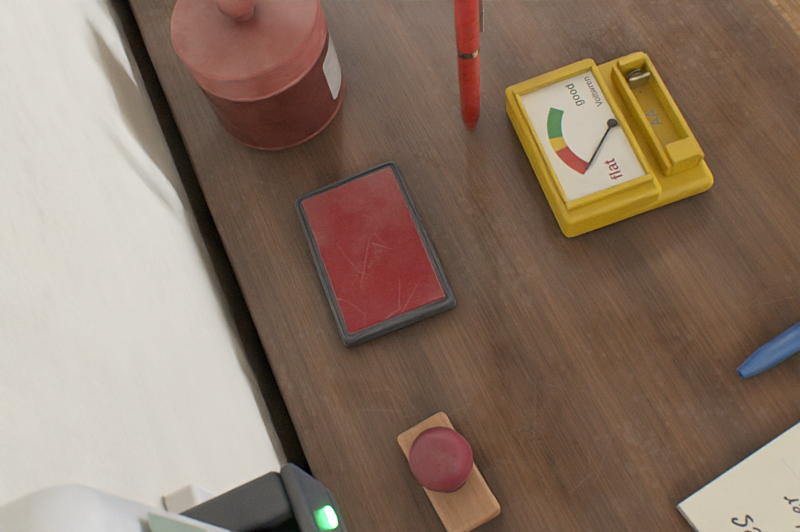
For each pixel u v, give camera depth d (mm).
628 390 476
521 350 497
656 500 451
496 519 464
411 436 472
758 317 476
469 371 498
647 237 507
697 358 475
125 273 365
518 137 550
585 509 457
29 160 308
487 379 494
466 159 552
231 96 528
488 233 529
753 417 457
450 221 537
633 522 449
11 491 190
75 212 334
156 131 623
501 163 545
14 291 242
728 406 462
